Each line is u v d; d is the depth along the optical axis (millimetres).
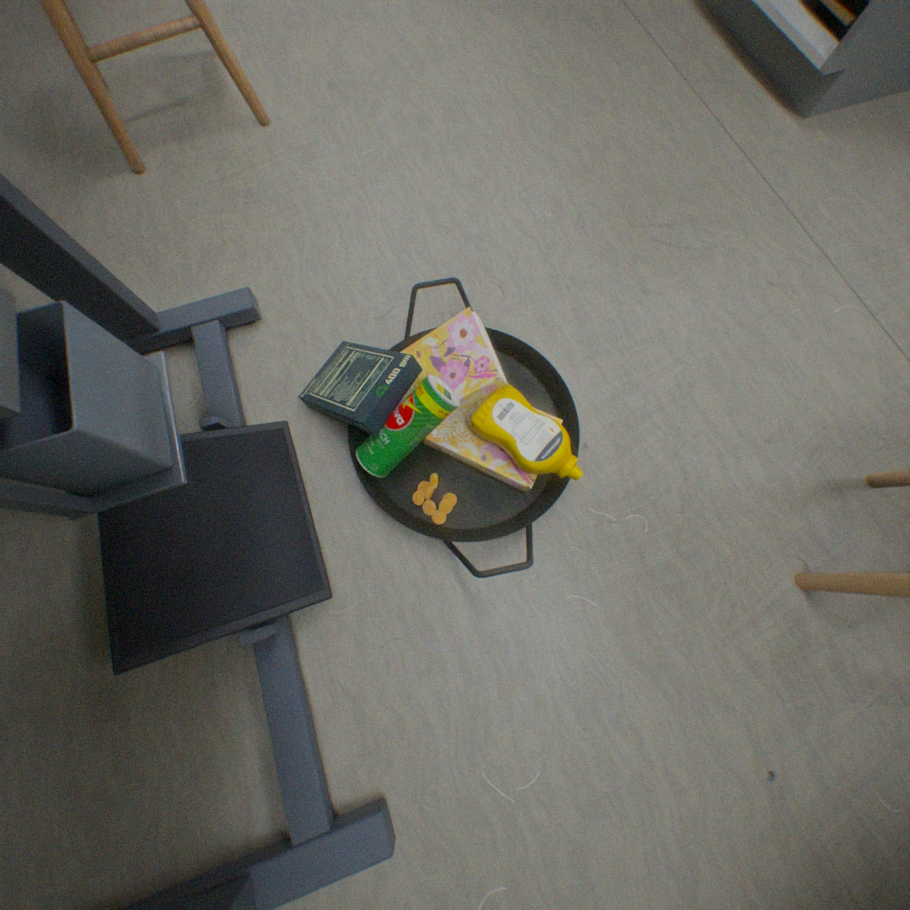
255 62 1009
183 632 498
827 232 845
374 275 813
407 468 689
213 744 570
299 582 571
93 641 610
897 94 971
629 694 588
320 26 1051
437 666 600
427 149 918
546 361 718
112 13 1068
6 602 627
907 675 595
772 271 815
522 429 615
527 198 874
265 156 912
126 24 1054
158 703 585
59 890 522
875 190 879
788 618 619
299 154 914
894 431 711
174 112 955
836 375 744
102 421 270
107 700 587
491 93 974
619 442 705
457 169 899
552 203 869
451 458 695
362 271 816
